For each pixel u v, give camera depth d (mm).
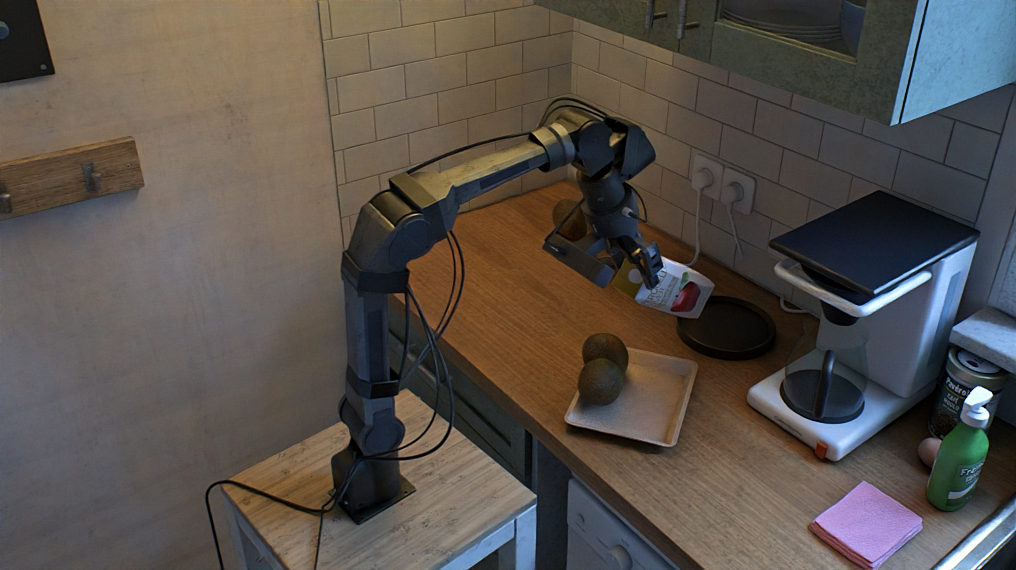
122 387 1650
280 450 1950
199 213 1609
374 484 1157
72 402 1600
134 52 1429
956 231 1295
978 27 1058
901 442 1352
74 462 1649
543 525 1615
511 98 1960
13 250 1432
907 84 1010
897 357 1364
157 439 1742
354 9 1636
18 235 1428
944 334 1368
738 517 1210
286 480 1215
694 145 1789
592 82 1991
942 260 1254
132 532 1791
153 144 1507
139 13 1410
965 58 1069
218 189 1614
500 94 1935
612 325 1615
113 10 1385
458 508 1177
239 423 1851
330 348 1925
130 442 1707
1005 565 1217
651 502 1231
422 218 1007
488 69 1887
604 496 1279
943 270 1264
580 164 1150
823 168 1550
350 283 1028
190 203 1591
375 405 1090
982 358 1313
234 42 1525
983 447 1190
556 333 1588
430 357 1732
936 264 1260
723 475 1281
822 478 1280
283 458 1253
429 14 1741
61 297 1512
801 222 1624
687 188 1842
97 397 1626
